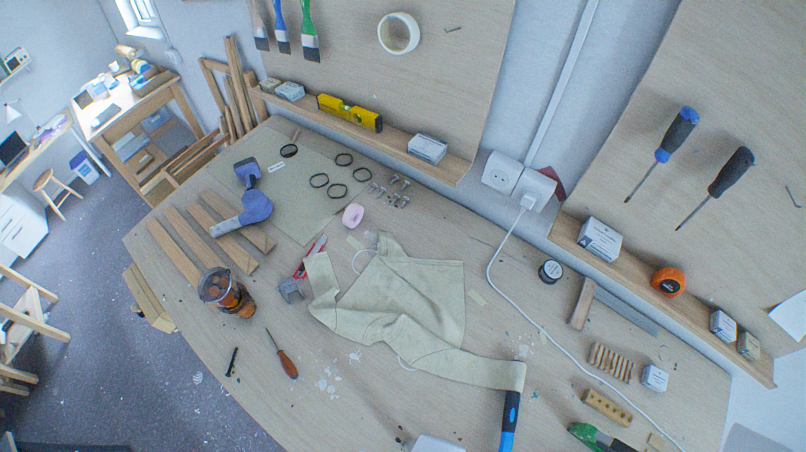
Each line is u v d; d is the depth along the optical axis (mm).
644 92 338
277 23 673
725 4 168
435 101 634
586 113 459
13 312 969
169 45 1353
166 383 1331
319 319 673
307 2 573
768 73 173
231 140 1554
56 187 2182
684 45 248
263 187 925
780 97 174
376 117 727
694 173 351
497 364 616
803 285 246
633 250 545
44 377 1210
